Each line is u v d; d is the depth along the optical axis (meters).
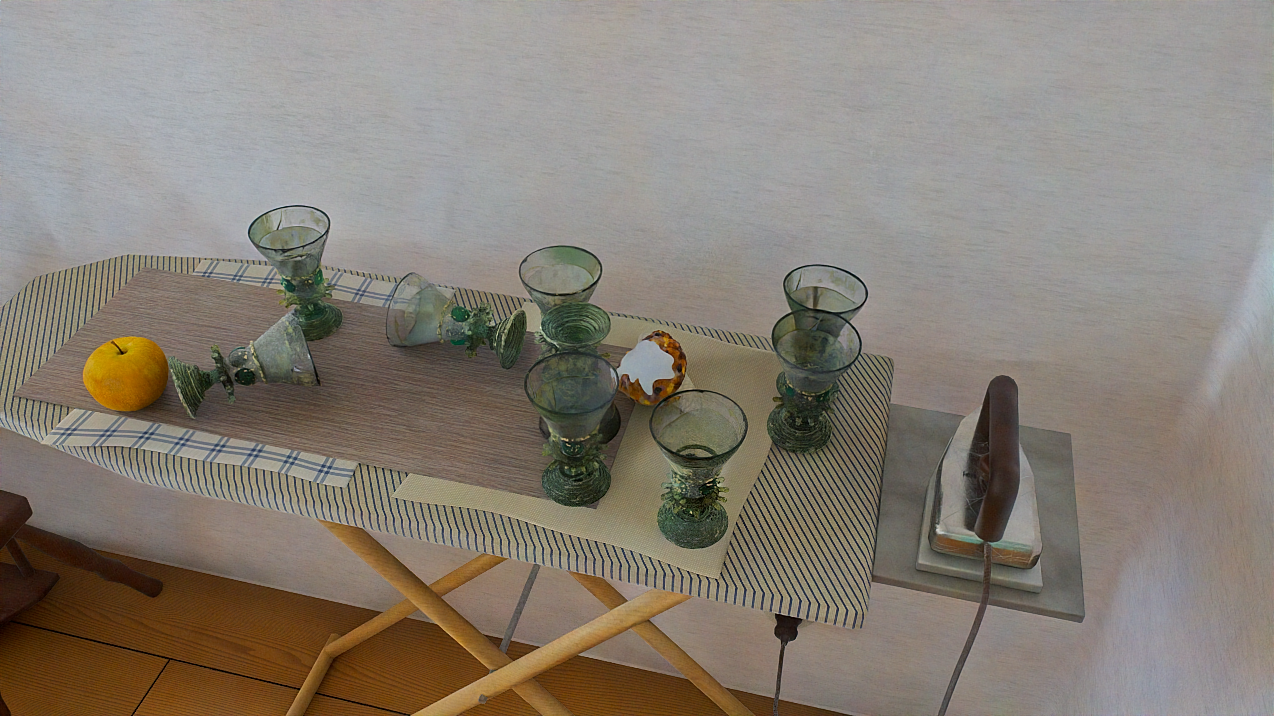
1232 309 1.143
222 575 1.998
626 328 1.219
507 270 1.353
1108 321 1.191
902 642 1.644
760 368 1.170
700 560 0.969
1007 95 1.054
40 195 1.466
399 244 1.368
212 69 1.262
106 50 1.281
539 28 1.128
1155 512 1.329
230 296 1.251
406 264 1.387
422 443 1.073
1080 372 1.244
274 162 1.330
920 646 1.639
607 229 1.274
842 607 0.935
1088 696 1.487
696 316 1.327
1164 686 1.199
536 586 1.779
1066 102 1.044
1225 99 1.006
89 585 1.981
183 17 1.225
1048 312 1.202
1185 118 1.027
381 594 1.909
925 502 1.041
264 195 1.369
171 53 1.261
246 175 1.355
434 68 1.189
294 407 1.110
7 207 1.497
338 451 1.063
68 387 1.129
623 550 0.978
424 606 1.226
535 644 1.894
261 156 1.329
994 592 0.969
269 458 1.058
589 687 1.833
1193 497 1.209
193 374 1.069
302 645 1.889
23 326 1.209
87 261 1.529
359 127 1.265
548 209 1.276
